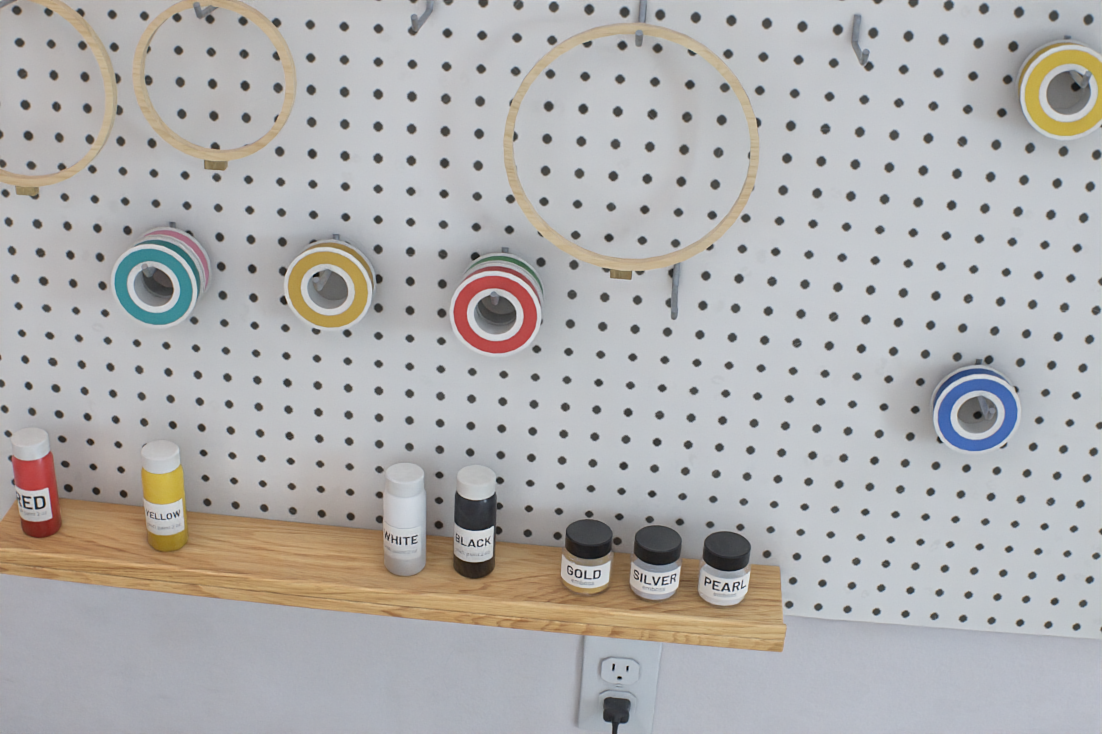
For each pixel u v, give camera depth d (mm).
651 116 1111
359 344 1221
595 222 1154
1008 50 1063
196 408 1263
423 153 1140
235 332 1226
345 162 1148
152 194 1174
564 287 1182
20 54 1128
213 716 1474
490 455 1260
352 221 1171
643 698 1408
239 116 1138
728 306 1178
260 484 1293
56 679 1471
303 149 1146
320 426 1261
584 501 1273
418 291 1194
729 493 1257
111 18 1109
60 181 1127
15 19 1115
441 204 1158
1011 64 1068
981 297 1155
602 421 1235
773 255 1154
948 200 1121
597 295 1183
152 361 1245
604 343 1202
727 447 1237
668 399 1221
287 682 1444
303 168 1154
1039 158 1099
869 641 1363
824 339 1184
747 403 1216
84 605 1423
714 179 1130
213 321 1223
